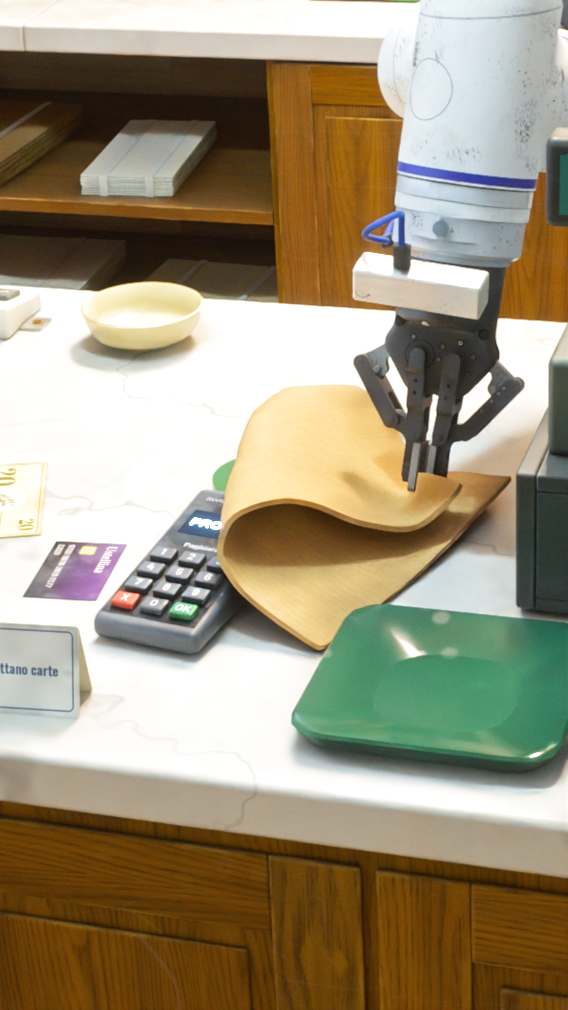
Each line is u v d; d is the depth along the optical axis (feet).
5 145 11.150
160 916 4.725
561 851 4.230
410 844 4.326
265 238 12.487
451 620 4.823
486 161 5.032
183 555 5.019
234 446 5.804
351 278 10.332
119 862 4.670
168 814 4.468
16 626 4.617
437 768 4.397
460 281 4.898
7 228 12.869
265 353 6.364
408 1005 4.614
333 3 10.313
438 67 5.027
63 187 10.874
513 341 6.360
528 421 5.860
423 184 5.084
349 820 4.343
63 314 6.713
